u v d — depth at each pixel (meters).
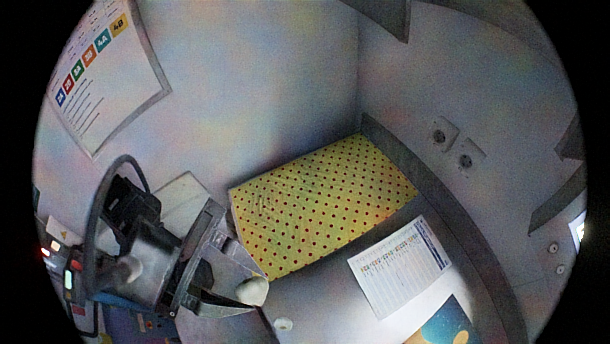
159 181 0.502
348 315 0.341
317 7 0.339
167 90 0.318
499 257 0.242
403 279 0.371
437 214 0.467
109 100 0.203
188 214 0.709
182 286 0.114
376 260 0.419
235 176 0.705
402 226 0.468
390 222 0.482
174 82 0.323
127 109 0.267
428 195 0.492
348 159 0.648
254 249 0.477
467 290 0.289
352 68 0.569
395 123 0.552
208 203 0.157
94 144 0.225
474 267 0.324
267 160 0.732
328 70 0.539
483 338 0.150
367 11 0.237
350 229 0.486
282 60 0.445
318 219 0.518
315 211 0.536
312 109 0.645
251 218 0.542
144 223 0.071
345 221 0.504
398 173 0.584
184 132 0.448
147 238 0.055
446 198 0.414
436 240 0.415
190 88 0.366
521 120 0.132
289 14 0.334
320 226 0.504
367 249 0.442
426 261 0.385
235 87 0.442
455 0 0.085
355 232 0.479
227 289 0.527
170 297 0.114
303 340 0.307
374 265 0.412
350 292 0.379
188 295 0.113
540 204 0.111
